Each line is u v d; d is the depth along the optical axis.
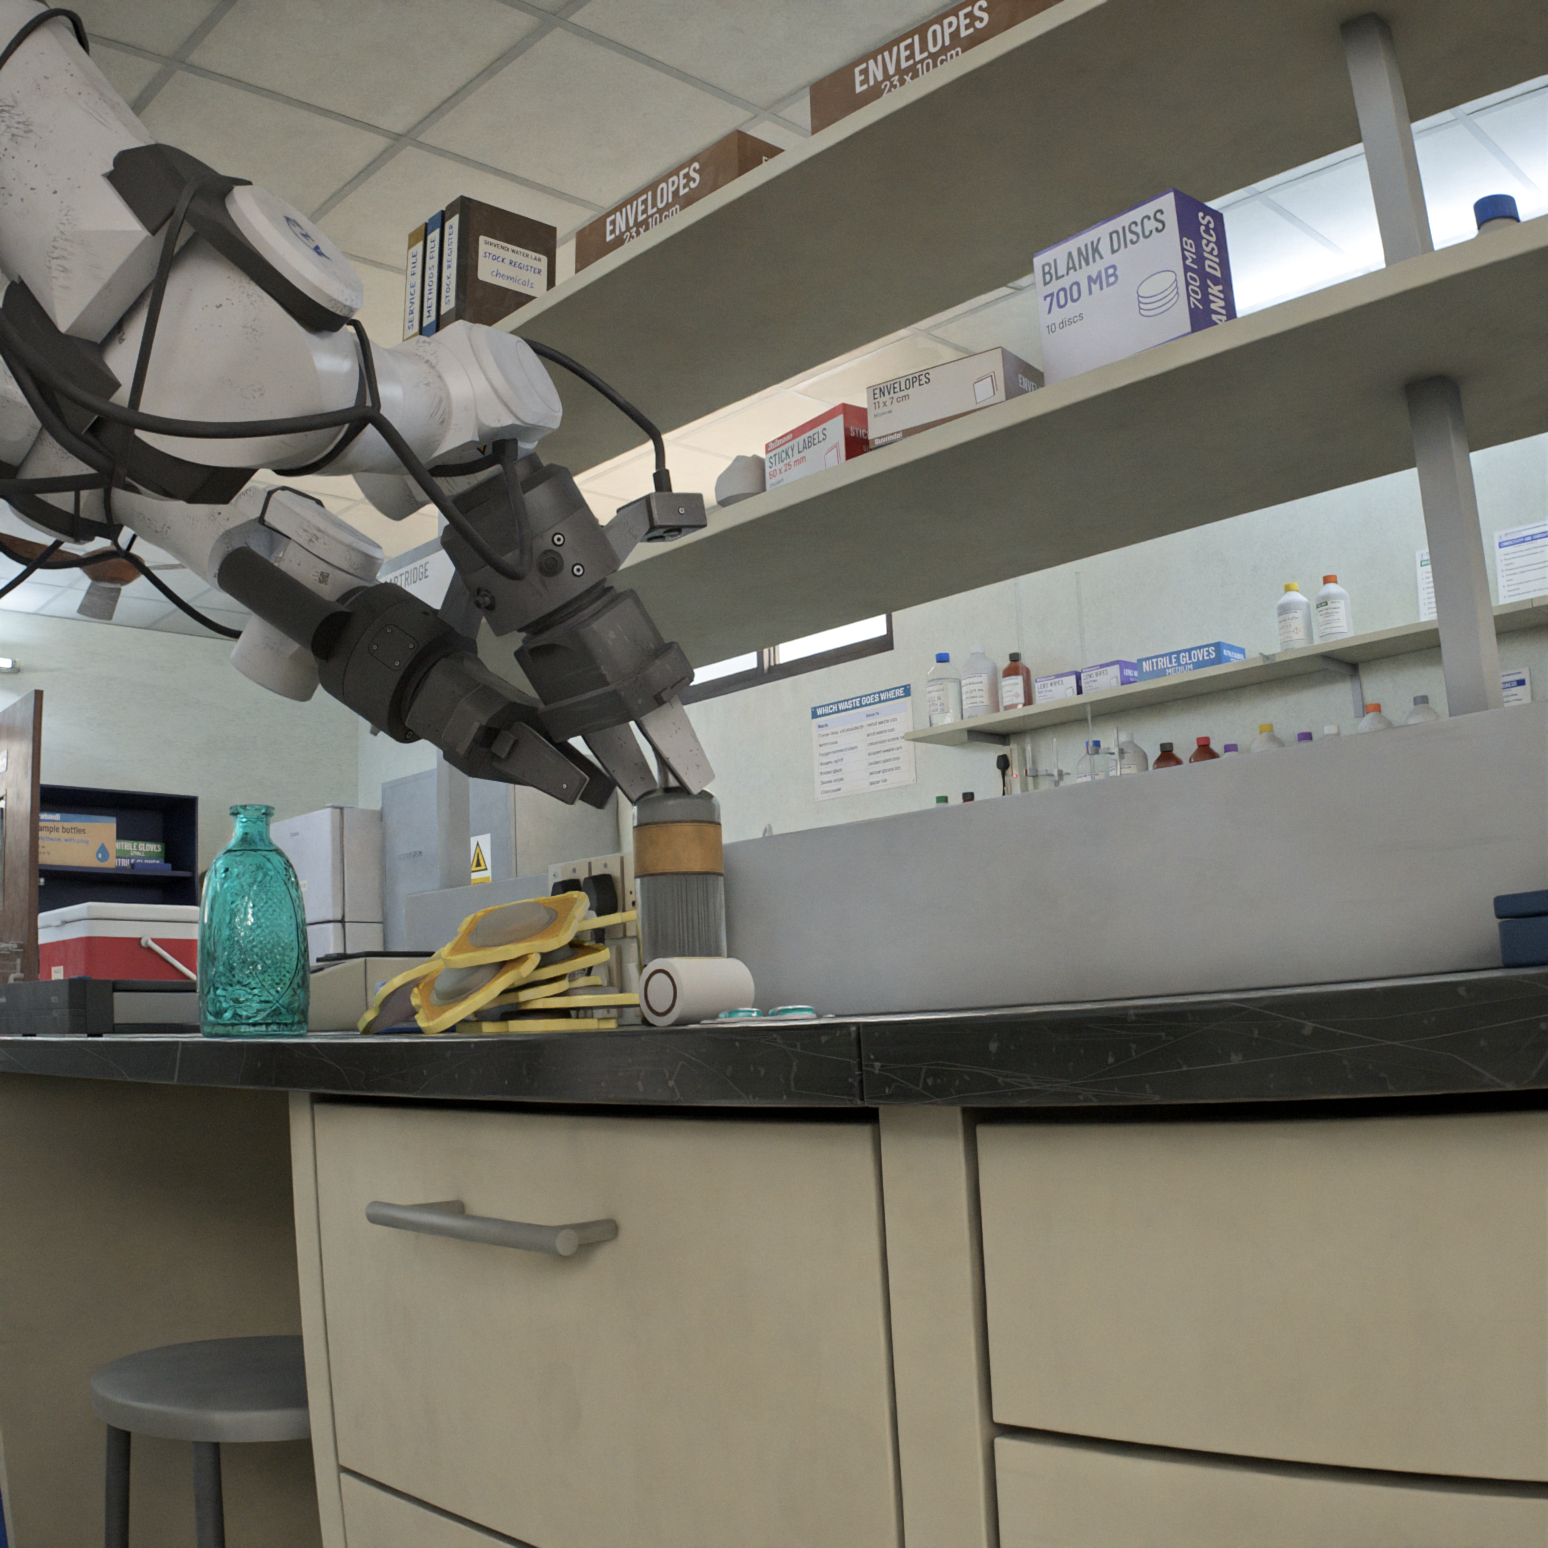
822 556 1.389
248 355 0.622
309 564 1.016
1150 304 1.068
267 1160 1.614
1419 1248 0.425
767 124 2.942
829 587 1.492
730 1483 0.606
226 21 2.405
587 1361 0.675
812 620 1.612
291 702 6.677
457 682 0.971
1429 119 2.992
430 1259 0.770
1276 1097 0.430
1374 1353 0.430
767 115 2.907
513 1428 0.712
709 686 5.273
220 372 0.621
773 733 5.023
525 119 2.844
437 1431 0.758
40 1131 1.429
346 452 0.702
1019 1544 0.507
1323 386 1.047
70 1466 1.371
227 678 6.459
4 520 4.727
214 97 2.625
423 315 1.708
